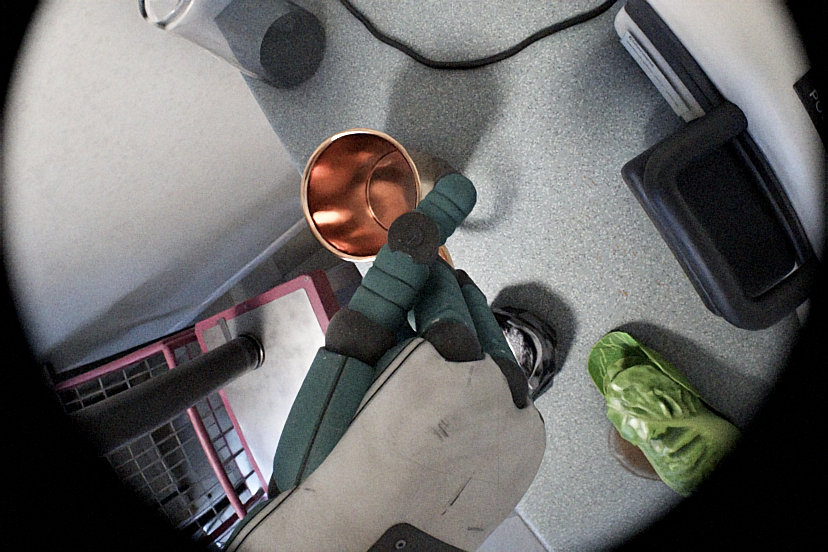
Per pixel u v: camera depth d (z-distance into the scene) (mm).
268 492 90
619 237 273
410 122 328
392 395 87
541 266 292
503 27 301
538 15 291
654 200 191
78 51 334
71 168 460
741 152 199
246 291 1522
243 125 642
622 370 247
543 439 101
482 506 86
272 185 937
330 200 275
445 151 317
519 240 297
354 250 246
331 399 91
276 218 1175
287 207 1147
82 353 1130
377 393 90
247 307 439
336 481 78
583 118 281
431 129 321
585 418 279
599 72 277
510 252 300
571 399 283
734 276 175
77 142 432
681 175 213
